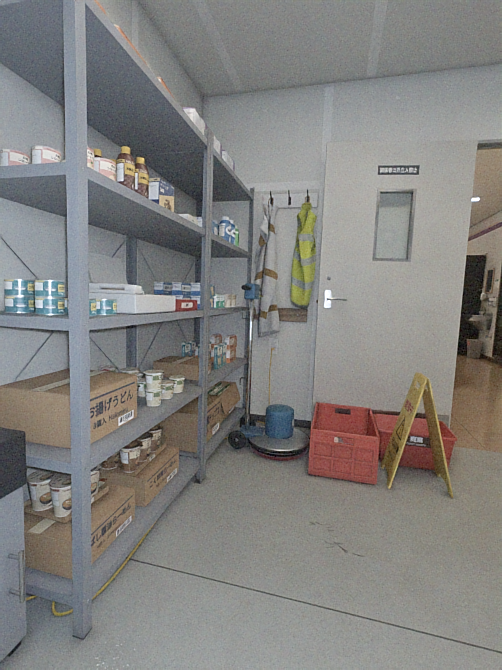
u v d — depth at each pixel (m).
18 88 1.172
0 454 0.848
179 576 1.219
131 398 1.276
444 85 2.237
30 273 1.258
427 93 2.265
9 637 0.921
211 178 1.718
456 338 2.295
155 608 1.093
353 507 1.661
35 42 1.002
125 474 1.422
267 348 2.681
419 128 2.293
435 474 2.011
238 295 2.701
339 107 2.403
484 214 6.421
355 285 2.333
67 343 1.450
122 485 1.430
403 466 2.094
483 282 6.655
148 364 2.091
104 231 1.634
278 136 2.521
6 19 0.922
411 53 2.090
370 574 1.259
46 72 1.138
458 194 2.210
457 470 2.070
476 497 1.788
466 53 2.075
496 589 1.216
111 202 1.130
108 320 1.015
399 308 2.316
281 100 2.494
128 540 1.220
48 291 1.019
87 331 0.927
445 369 2.321
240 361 2.521
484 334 6.466
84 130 0.874
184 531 1.450
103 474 1.449
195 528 1.471
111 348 1.737
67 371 1.312
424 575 1.265
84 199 0.888
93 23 0.923
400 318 2.322
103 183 0.959
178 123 1.441
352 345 2.373
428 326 2.307
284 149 2.518
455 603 1.152
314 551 1.363
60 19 0.914
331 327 2.377
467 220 2.219
